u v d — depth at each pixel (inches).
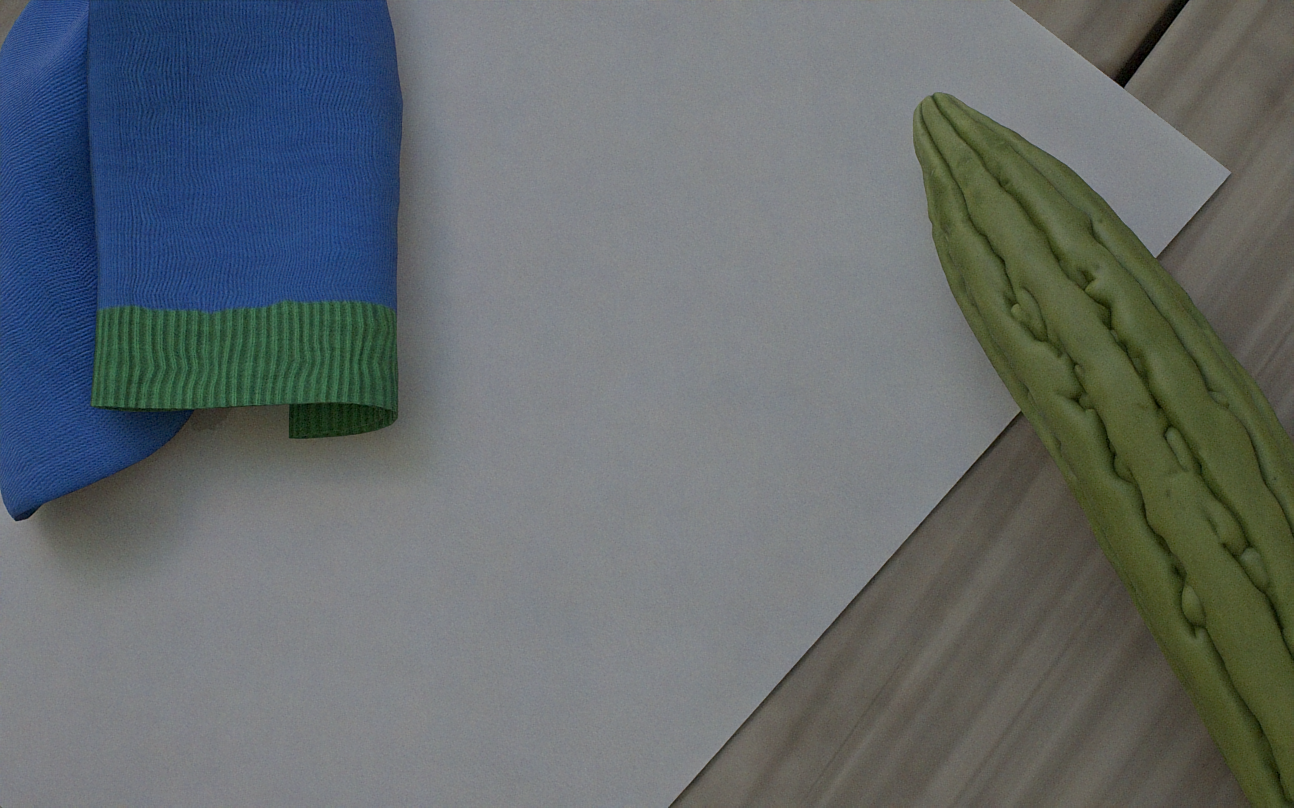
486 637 15.57
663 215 16.56
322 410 16.05
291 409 16.10
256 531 15.86
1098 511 14.67
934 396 16.05
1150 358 14.56
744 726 15.35
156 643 15.62
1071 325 14.74
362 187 16.10
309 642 15.59
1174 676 15.38
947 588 15.62
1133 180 16.55
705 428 16.02
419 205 16.64
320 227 15.97
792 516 15.79
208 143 16.24
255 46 16.26
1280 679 13.92
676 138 16.76
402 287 16.43
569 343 16.25
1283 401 16.00
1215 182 16.53
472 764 15.28
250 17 16.26
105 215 15.99
